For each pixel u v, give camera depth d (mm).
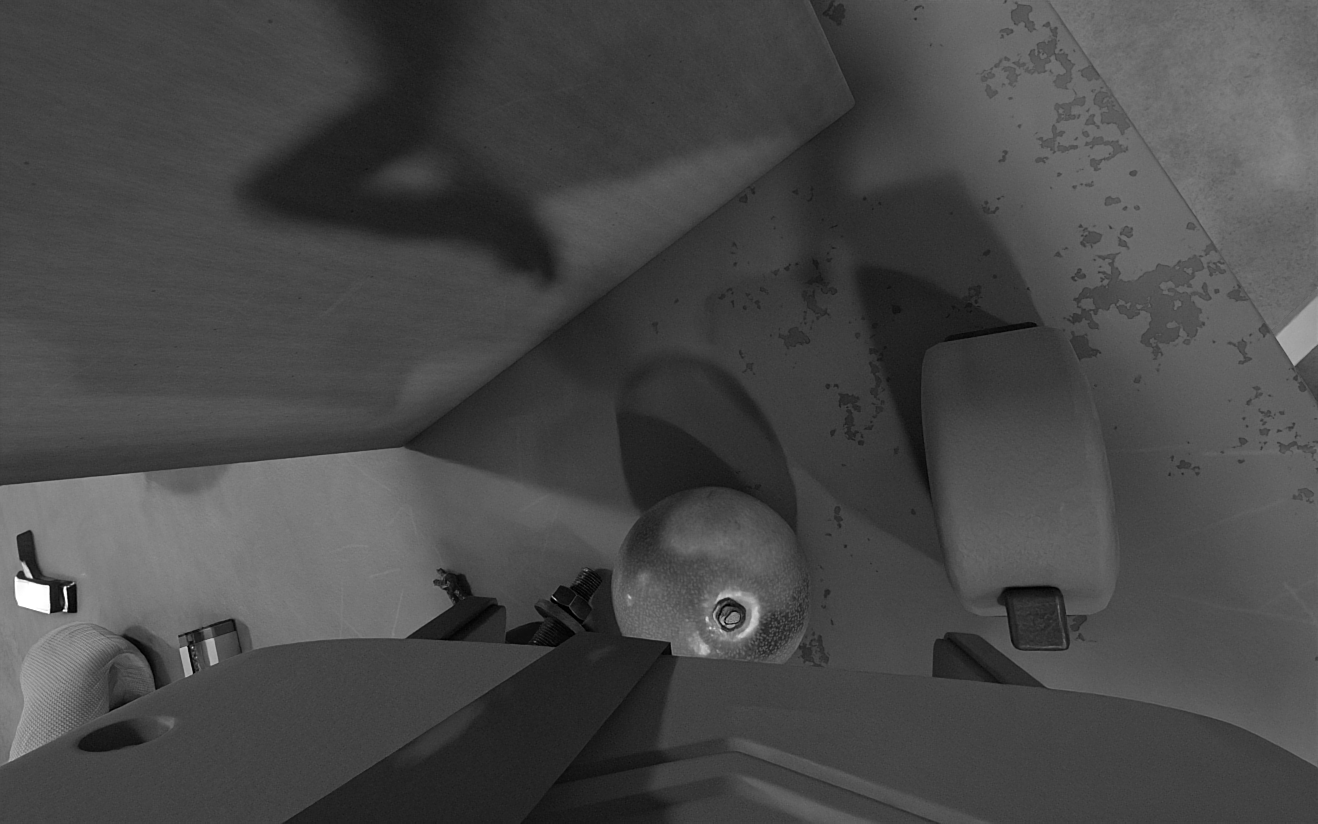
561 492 280
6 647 2221
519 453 288
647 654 62
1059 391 149
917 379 222
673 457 259
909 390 223
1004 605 168
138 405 182
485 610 124
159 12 97
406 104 136
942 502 154
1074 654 205
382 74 127
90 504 424
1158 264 195
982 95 214
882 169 226
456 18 124
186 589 383
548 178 181
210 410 202
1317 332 734
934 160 220
